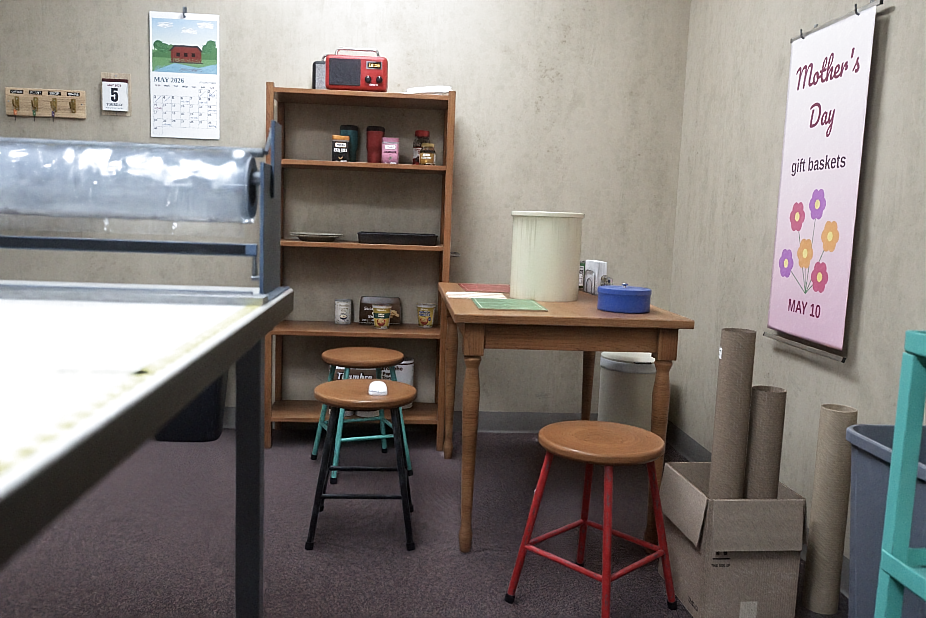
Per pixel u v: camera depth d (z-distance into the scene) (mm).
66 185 1139
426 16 3500
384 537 2489
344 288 3625
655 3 3565
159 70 3441
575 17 3547
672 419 3662
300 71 3491
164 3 3415
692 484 2083
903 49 2035
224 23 3443
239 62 3468
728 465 2004
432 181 3593
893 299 2048
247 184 1164
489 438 3646
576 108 3598
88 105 3445
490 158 3599
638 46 3583
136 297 1047
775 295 2615
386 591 2135
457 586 2178
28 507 383
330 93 3202
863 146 2200
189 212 1178
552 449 1959
